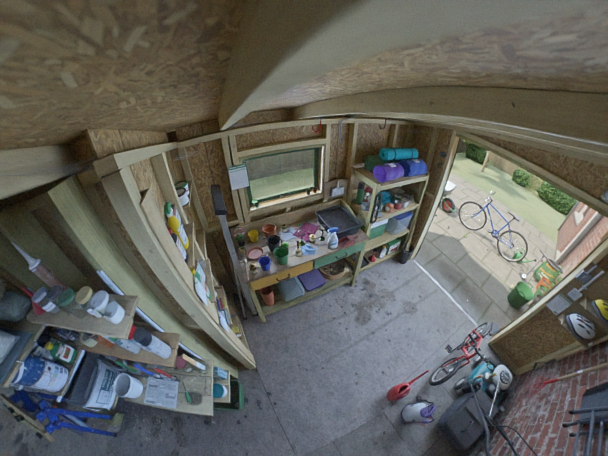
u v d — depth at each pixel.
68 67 0.087
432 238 3.192
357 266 2.237
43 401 0.431
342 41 0.064
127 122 0.435
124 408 1.024
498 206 4.245
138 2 0.065
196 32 0.139
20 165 0.169
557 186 0.819
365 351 1.815
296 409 1.358
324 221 1.954
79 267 0.639
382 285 2.483
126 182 0.417
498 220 3.687
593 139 0.149
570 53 0.082
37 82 0.076
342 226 1.932
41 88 0.087
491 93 0.317
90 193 0.420
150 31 0.105
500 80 0.249
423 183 2.126
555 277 1.840
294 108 1.442
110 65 0.125
